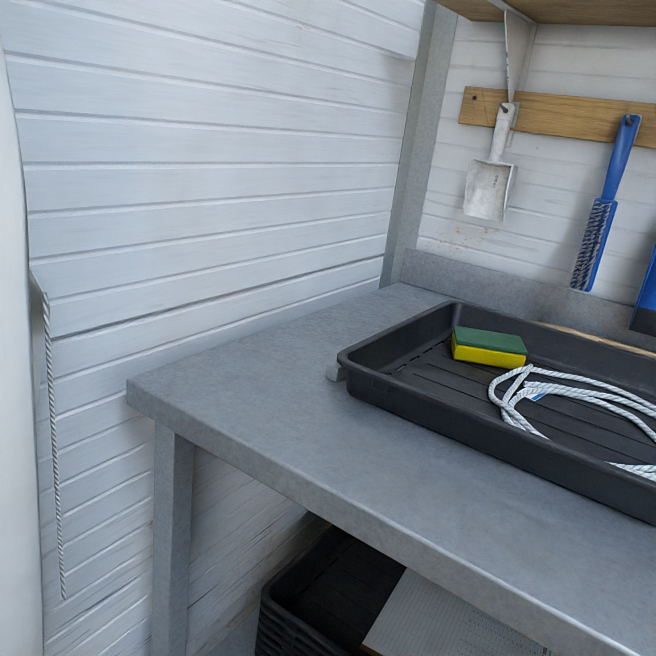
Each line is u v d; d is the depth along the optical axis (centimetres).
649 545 54.3
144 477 85.6
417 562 52.2
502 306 118.3
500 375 86.5
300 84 87.3
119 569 87.3
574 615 45.2
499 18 103.5
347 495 55.8
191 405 68.2
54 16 55.2
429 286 126.9
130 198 68.6
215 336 89.0
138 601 93.7
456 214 121.0
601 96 100.6
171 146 71.2
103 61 60.6
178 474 77.7
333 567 111.8
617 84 98.8
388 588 108.5
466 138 116.0
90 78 60.0
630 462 67.5
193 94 71.5
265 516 119.7
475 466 63.4
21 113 55.5
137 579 91.7
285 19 80.7
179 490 79.0
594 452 68.6
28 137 56.7
